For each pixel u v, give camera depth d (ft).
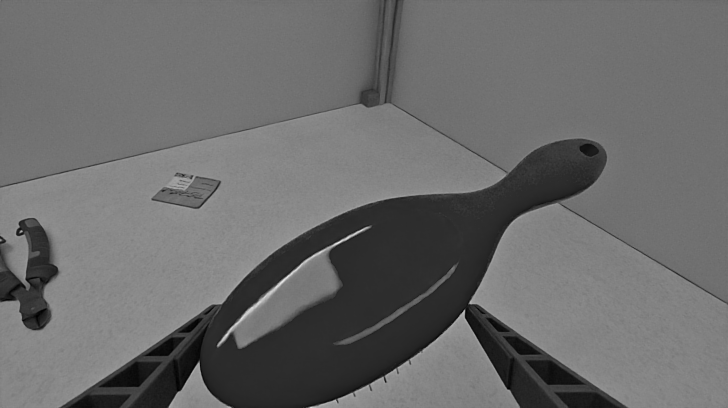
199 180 1.786
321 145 2.186
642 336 1.170
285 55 2.164
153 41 1.717
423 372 1.047
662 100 1.258
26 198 1.658
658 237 1.422
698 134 1.203
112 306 1.196
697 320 1.229
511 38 1.695
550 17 1.502
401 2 2.274
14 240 1.433
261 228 1.542
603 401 0.227
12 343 1.077
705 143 1.194
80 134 1.783
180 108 1.993
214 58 1.932
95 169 1.880
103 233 1.483
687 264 1.363
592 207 1.624
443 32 2.065
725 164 1.168
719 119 1.143
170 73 1.850
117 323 1.144
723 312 1.261
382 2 2.290
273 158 2.037
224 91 2.081
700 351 1.133
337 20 2.221
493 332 0.315
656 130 1.305
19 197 1.662
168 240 1.462
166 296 1.236
